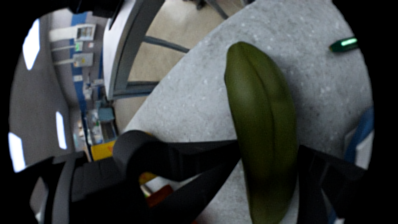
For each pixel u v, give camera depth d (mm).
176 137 136
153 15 138
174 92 123
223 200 105
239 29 62
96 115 3878
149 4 113
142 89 330
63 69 1583
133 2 95
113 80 226
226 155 54
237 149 64
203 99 99
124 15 122
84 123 3612
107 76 237
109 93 253
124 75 238
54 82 1519
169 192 171
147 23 149
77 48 1444
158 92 144
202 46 87
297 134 52
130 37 158
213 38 79
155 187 239
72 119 3168
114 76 218
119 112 3734
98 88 3567
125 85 271
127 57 197
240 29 62
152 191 269
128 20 121
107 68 233
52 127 1400
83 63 1982
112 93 261
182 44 1187
